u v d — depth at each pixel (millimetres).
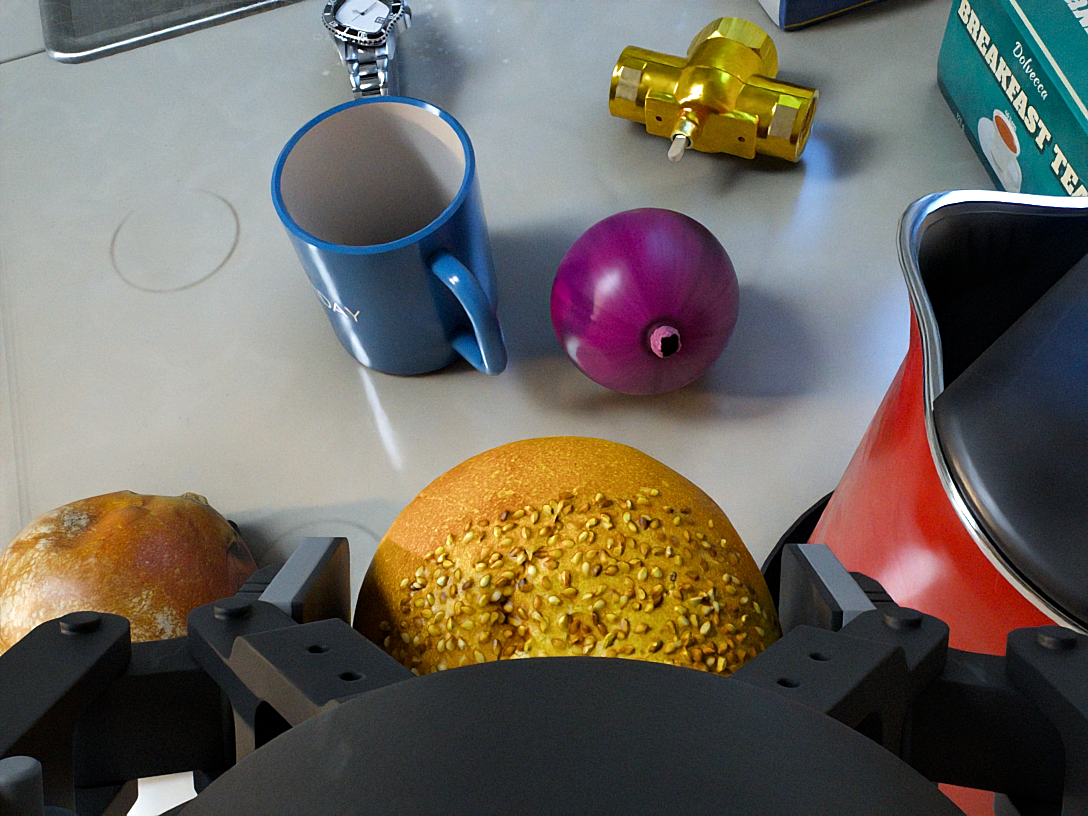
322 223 505
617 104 554
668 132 555
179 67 628
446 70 610
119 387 528
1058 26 484
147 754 152
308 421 511
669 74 541
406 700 75
